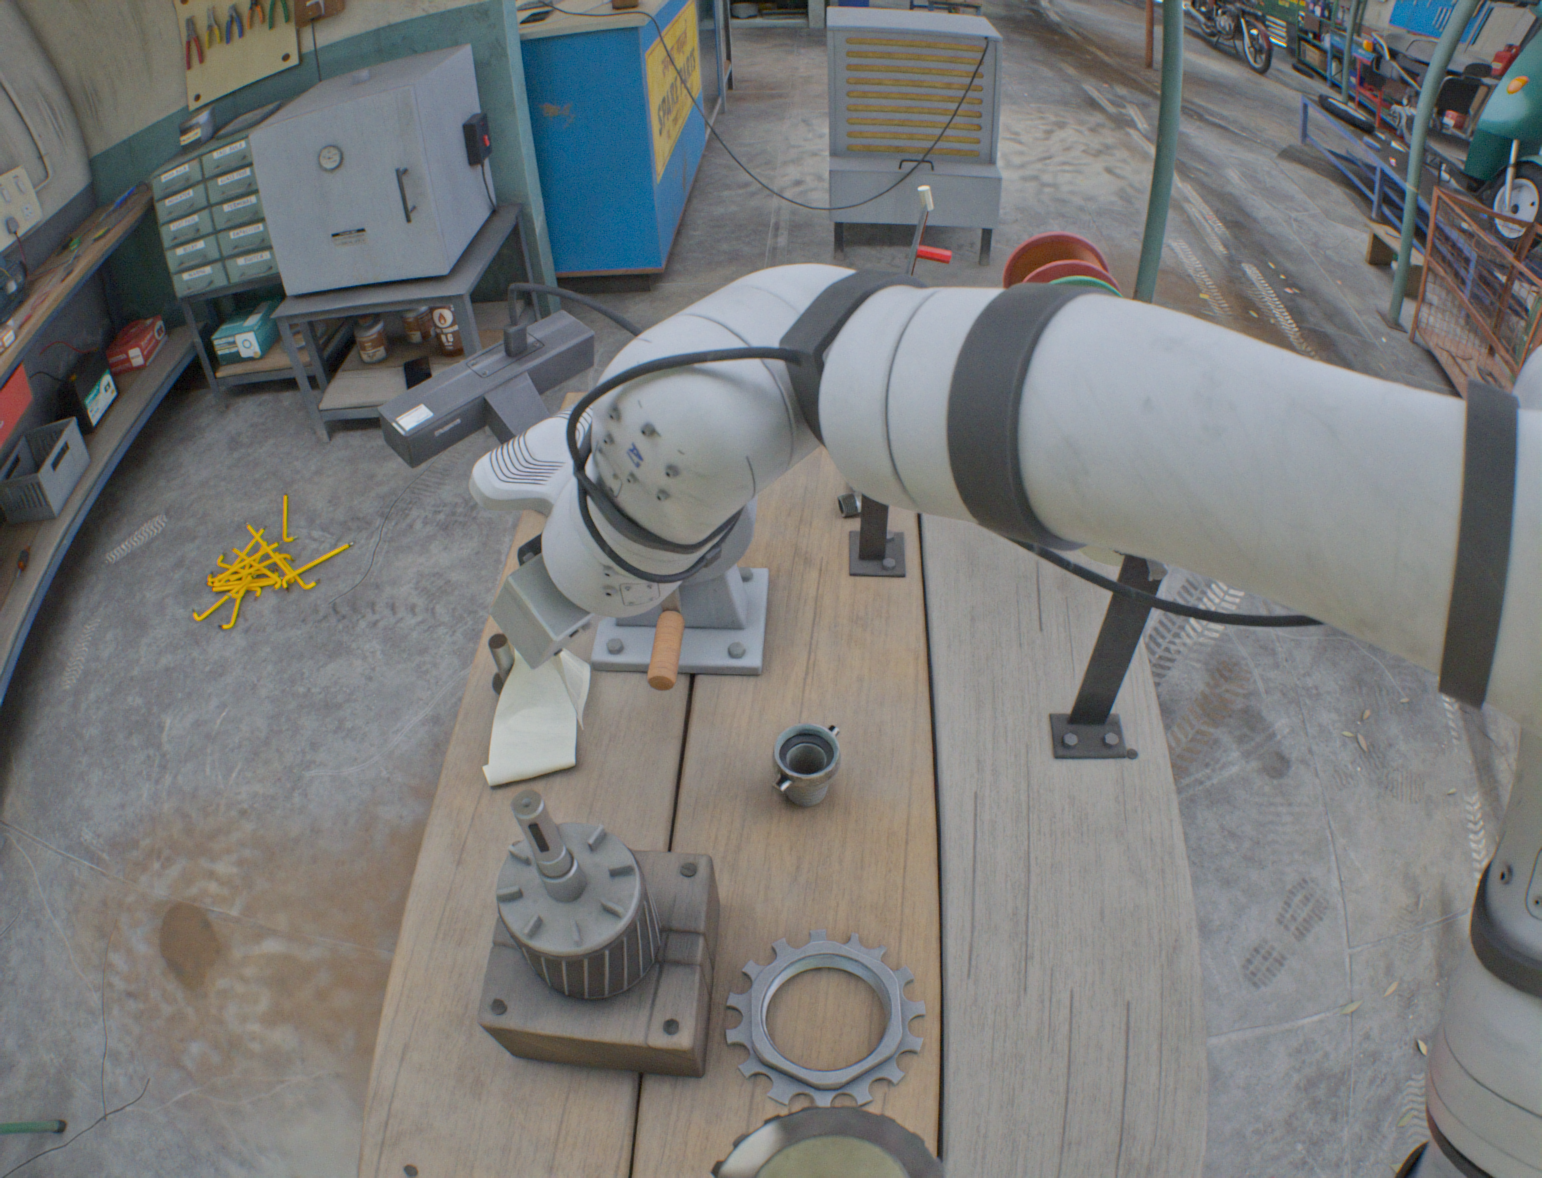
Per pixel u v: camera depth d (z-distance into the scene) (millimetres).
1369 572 163
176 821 1542
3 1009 1155
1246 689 1667
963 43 2321
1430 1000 1127
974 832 662
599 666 772
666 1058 513
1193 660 1723
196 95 1897
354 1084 1218
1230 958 1304
